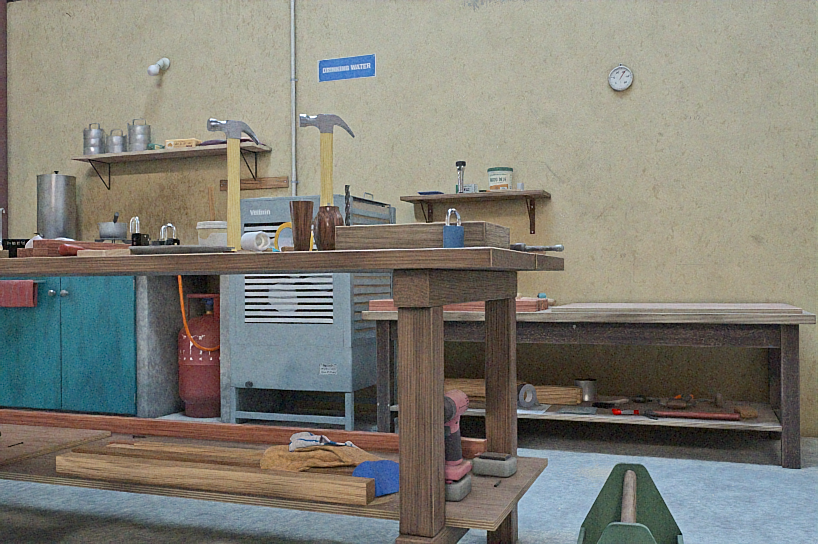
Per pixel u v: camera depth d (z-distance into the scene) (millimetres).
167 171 4522
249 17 4336
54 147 4808
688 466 2880
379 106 4068
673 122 3570
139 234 1962
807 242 3381
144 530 2193
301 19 4225
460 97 3918
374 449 2082
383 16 4061
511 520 2026
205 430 2257
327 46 4171
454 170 3928
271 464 1730
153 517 2313
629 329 3044
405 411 1453
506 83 3837
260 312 3599
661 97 3589
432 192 3794
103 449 1923
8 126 4935
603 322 3078
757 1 3451
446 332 3300
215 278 4409
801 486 2593
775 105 3425
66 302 4092
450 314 3233
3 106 4905
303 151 4220
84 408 4051
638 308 3006
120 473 1790
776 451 3114
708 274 3518
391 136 4045
